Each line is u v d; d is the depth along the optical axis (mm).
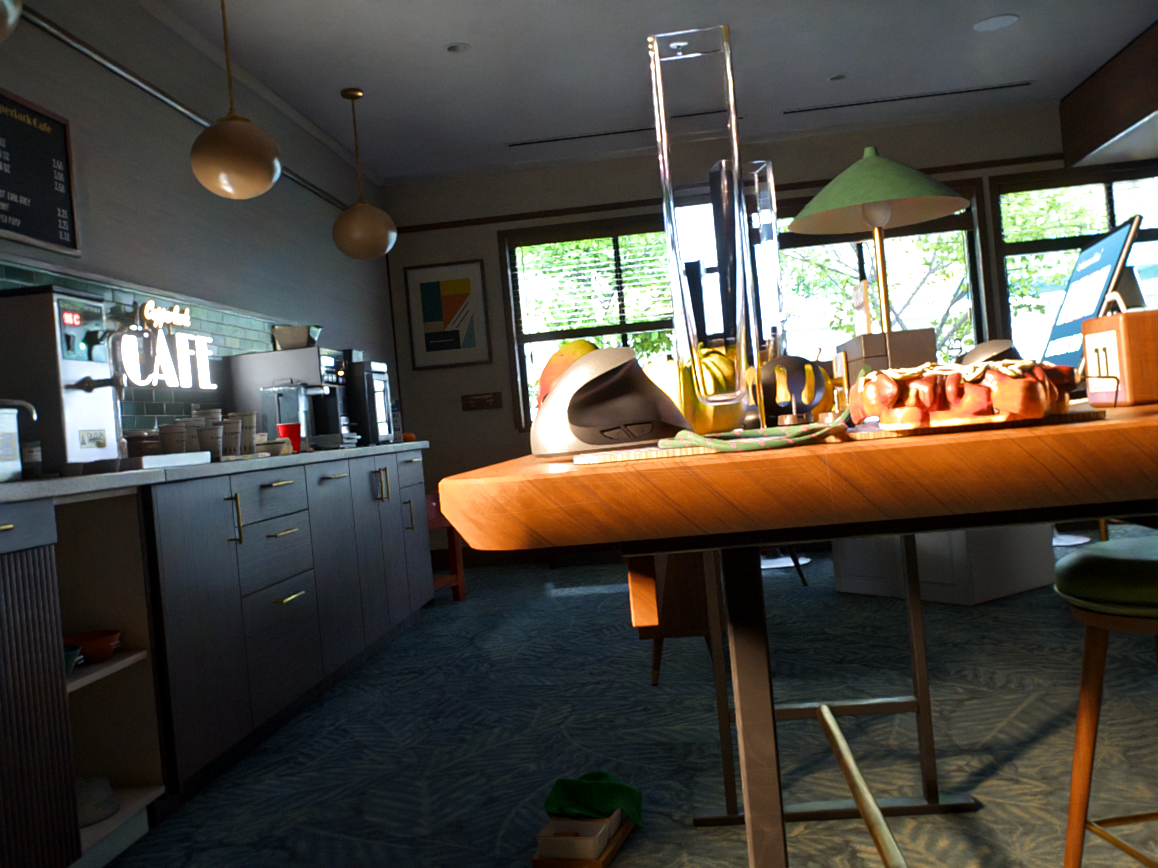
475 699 3711
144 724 2670
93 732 2683
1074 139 6761
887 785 2532
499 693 3765
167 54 4340
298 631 3591
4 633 2077
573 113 6266
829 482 566
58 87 3521
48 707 2195
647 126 6685
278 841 2532
